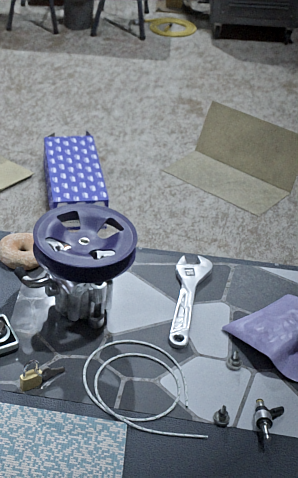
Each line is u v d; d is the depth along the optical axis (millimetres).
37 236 1022
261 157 2859
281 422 925
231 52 3903
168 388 973
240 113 2902
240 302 1109
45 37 4112
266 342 994
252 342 1009
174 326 1058
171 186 2845
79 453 887
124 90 3544
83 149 2835
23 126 3261
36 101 3461
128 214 2695
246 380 982
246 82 3598
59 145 2863
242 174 2904
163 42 4028
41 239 1016
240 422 926
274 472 867
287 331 997
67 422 926
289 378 984
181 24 4229
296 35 4084
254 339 1009
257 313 1060
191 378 987
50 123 3280
